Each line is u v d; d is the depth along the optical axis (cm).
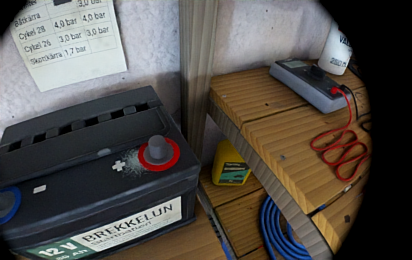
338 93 25.1
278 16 31.3
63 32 22.0
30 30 20.1
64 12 20.4
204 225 29.1
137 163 17.9
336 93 25.1
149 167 17.3
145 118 22.7
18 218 14.0
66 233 16.8
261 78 34.5
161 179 16.6
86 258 24.5
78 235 18.0
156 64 30.9
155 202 19.7
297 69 30.6
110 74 29.2
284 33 34.7
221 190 54.3
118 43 25.7
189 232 28.4
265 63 38.8
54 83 26.3
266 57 37.6
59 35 22.1
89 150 19.4
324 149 21.2
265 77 34.8
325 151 20.9
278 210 47.6
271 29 32.9
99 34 23.9
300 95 29.6
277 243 42.6
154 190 17.2
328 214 15.8
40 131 22.1
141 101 25.5
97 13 22.0
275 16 31.1
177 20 26.7
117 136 20.7
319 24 35.2
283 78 32.0
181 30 26.5
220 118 31.9
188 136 40.1
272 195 23.2
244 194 53.0
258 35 33.1
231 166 46.7
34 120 23.7
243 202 51.2
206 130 48.4
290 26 33.8
